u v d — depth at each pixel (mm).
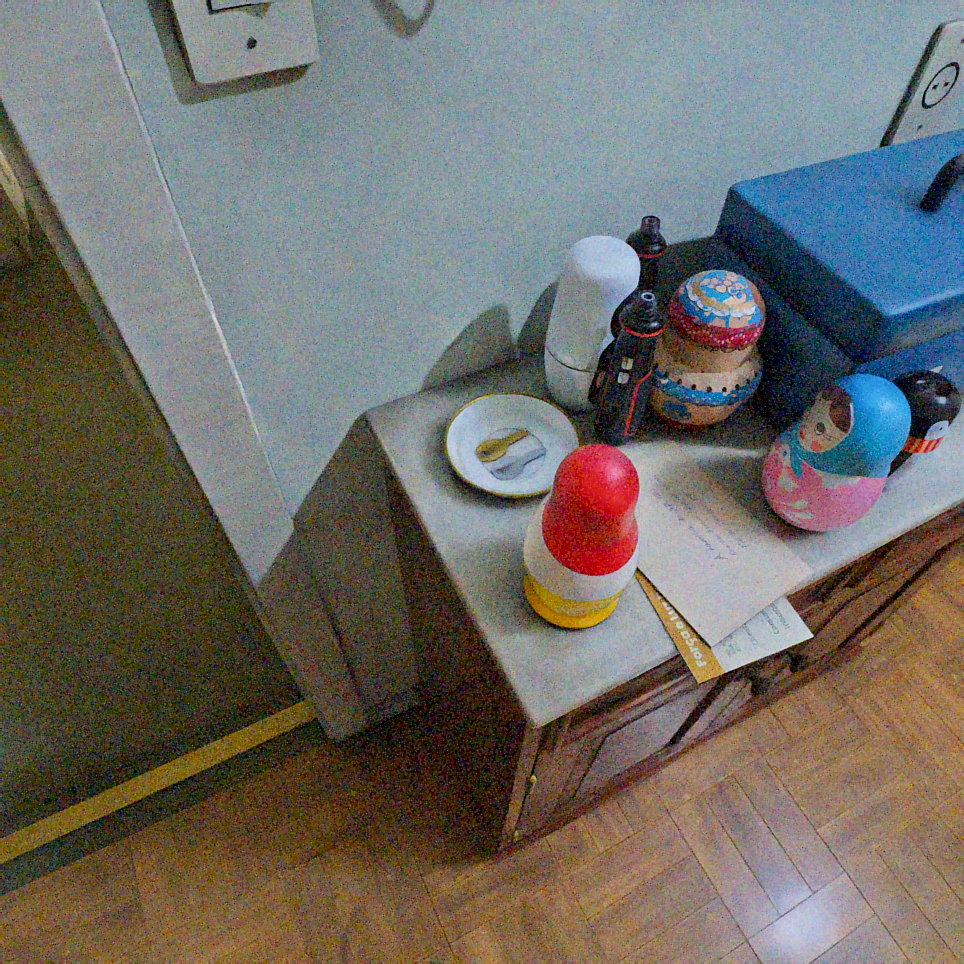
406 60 429
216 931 1057
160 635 1353
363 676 1096
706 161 613
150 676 1302
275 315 524
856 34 583
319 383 595
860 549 556
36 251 2111
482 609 519
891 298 491
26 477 1583
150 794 1174
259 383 565
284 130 426
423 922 1069
